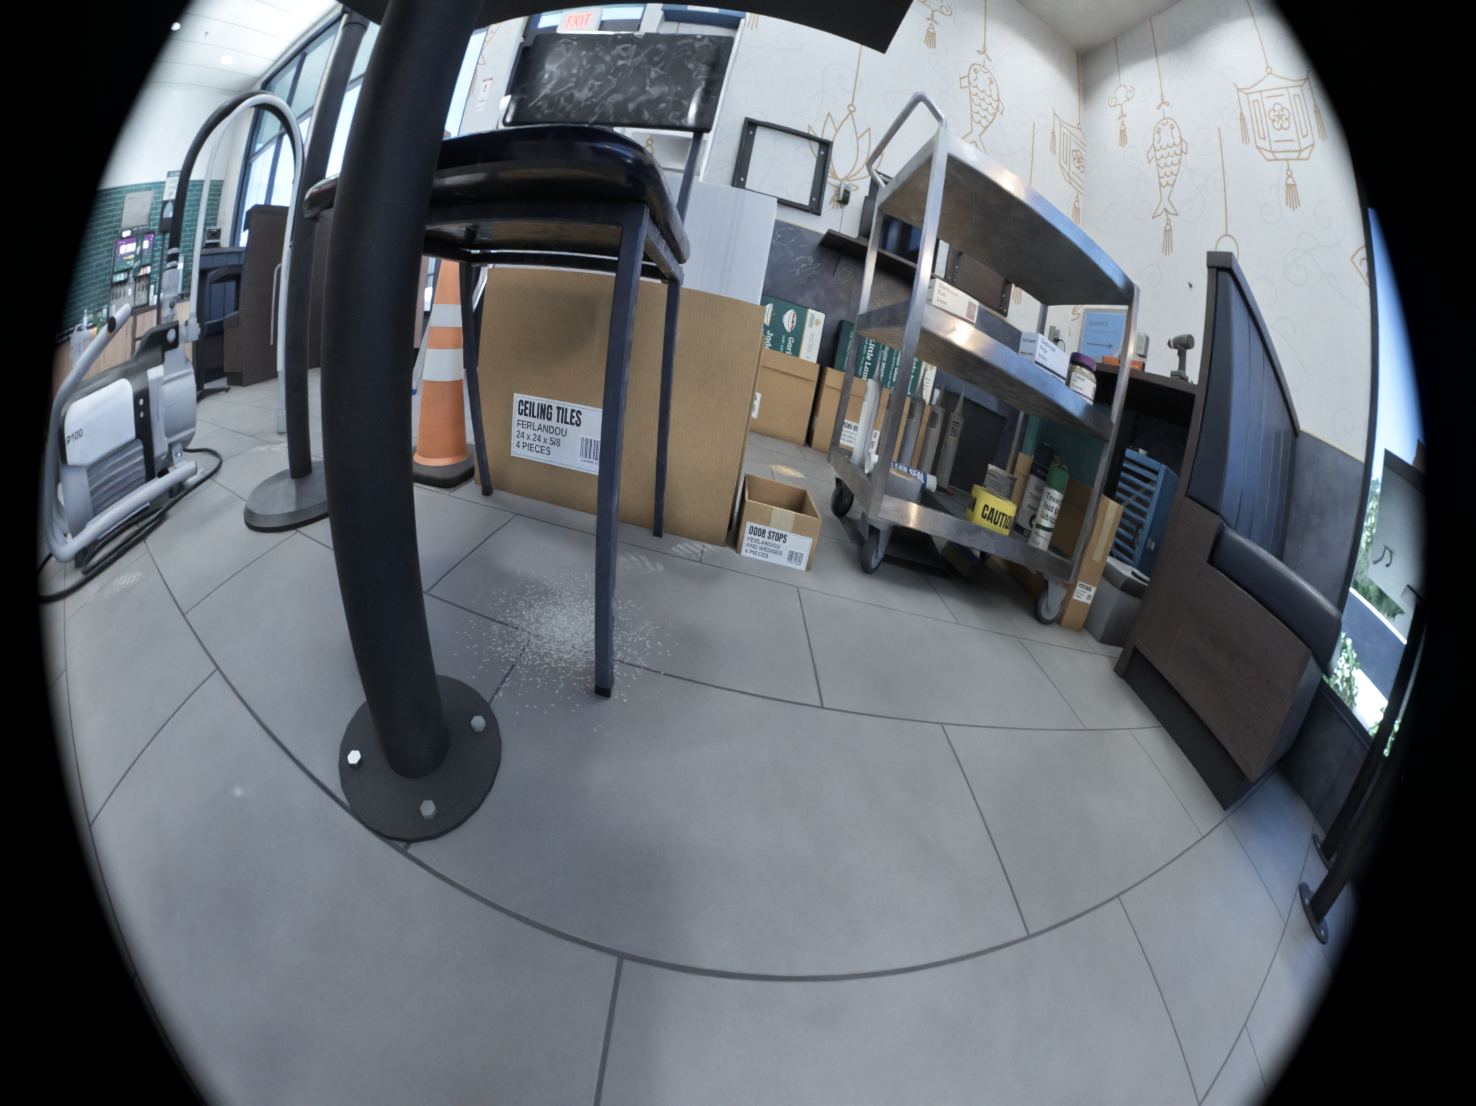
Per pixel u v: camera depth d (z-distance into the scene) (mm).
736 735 452
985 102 1646
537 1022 165
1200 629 502
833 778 423
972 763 468
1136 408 1451
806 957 251
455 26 115
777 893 299
